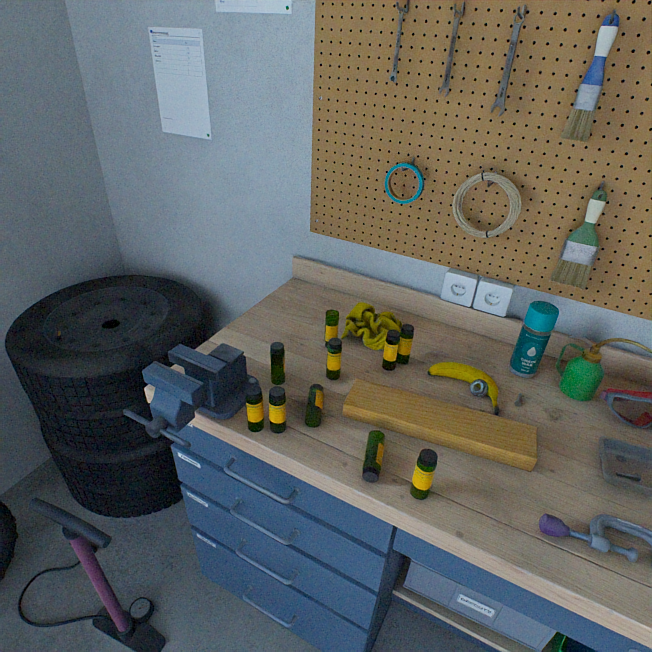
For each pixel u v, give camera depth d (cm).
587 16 80.2
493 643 121.1
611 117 85.8
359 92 107.0
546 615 72.2
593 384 96.8
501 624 120.4
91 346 139.8
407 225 117.7
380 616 120.8
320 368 105.7
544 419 94.8
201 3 117.5
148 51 133.0
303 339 115.1
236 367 94.1
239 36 117.0
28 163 144.7
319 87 111.1
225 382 92.0
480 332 120.1
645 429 93.4
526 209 101.7
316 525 93.3
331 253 136.7
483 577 75.2
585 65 83.9
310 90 115.0
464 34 90.9
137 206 169.3
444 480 80.8
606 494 79.4
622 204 92.0
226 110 130.0
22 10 129.1
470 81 94.6
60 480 178.4
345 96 109.1
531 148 95.2
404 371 106.2
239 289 164.1
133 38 133.3
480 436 85.0
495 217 105.9
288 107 120.2
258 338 114.5
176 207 159.4
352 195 121.2
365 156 114.1
